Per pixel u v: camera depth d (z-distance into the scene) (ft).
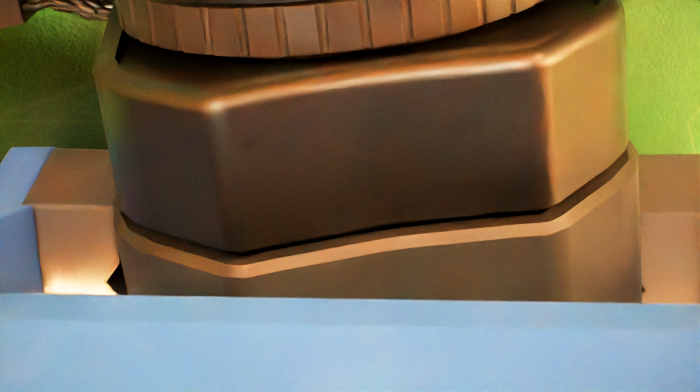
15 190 0.434
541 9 0.401
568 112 0.364
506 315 0.306
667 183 0.438
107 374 0.283
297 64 0.377
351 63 0.357
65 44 0.627
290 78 0.352
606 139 0.384
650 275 0.428
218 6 0.370
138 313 0.307
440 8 0.366
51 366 0.286
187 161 0.360
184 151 0.359
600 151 0.383
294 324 0.300
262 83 0.351
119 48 0.403
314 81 0.351
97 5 0.490
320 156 0.357
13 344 0.294
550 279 0.368
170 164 0.365
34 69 0.630
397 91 0.353
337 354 0.289
